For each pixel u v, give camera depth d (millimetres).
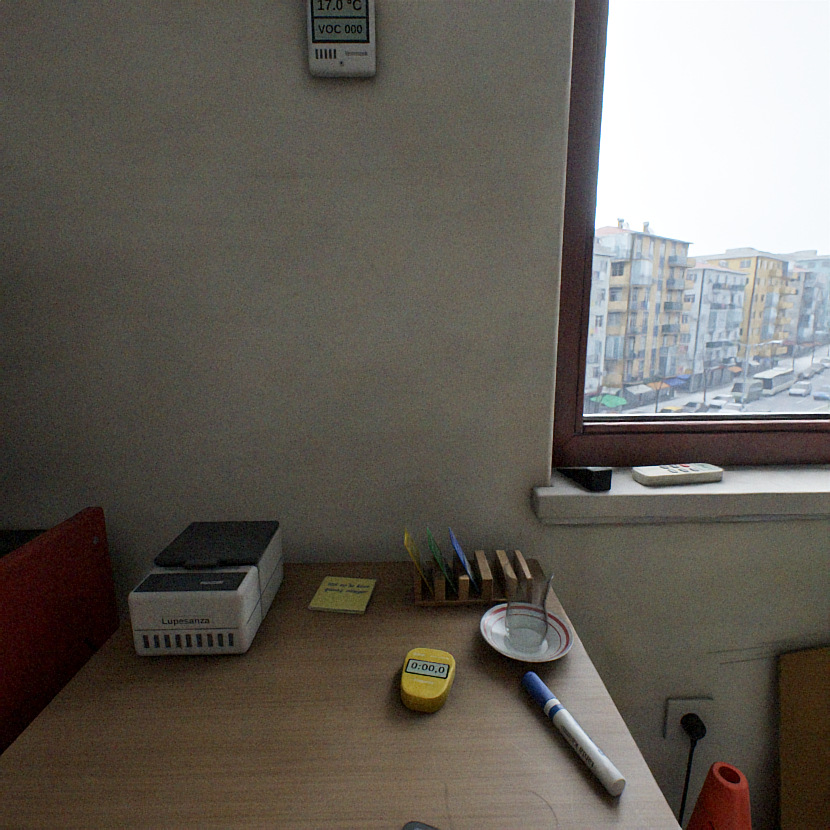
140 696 497
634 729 879
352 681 514
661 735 883
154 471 767
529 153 684
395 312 725
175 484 772
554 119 676
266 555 626
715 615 836
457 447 768
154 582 553
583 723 459
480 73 663
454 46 656
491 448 769
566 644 543
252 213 694
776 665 858
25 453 758
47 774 413
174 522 785
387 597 667
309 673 526
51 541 590
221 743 441
